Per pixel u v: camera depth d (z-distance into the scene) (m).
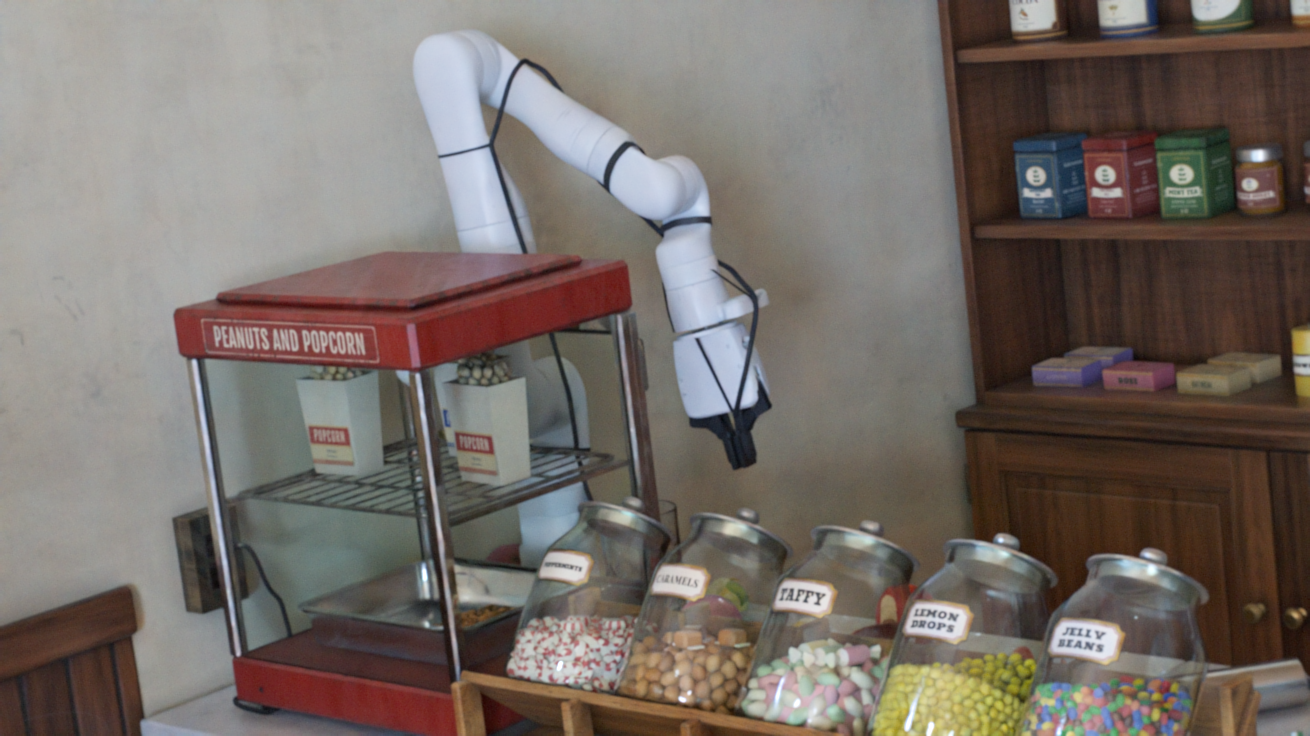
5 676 3.165
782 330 4.162
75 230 3.234
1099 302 4.580
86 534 3.262
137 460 3.311
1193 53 4.358
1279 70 4.262
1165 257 4.474
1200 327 4.458
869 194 4.300
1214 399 4.217
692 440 4.026
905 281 4.375
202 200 3.365
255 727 3.215
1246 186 4.142
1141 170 4.304
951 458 4.481
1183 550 4.225
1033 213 4.422
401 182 3.597
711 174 4.032
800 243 4.185
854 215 4.275
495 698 2.986
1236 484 4.132
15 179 3.172
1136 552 4.285
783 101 4.142
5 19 3.155
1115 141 4.283
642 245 3.932
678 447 4.005
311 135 3.484
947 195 4.445
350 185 3.534
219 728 3.228
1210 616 4.218
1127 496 4.281
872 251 4.311
